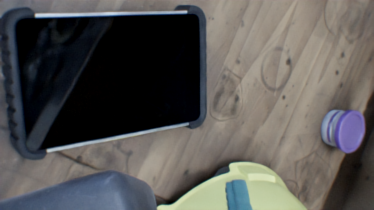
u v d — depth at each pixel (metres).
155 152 0.541
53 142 0.431
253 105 0.623
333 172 0.754
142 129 0.486
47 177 0.467
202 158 0.584
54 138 0.431
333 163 0.750
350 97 0.750
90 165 0.495
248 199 0.224
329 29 0.692
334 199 0.768
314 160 0.720
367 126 0.792
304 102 0.684
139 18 0.461
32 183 0.459
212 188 0.534
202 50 0.510
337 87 0.725
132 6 0.494
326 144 0.731
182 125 0.514
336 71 0.717
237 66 0.595
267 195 0.517
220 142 0.598
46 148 0.428
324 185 0.745
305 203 0.723
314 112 0.702
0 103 0.429
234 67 0.592
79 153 0.484
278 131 0.660
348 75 0.737
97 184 0.064
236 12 0.580
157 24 0.475
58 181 0.475
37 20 0.403
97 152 0.496
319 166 0.730
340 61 0.720
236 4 0.578
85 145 0.486
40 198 0.064
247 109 0.618
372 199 0.742
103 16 0.439
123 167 0.518
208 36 0.560
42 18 0.406
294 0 0.638
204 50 0.511
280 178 0.613
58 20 0.414
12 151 0.443
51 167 0.468
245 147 0.626
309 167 0.715
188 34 0.499
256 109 0.628
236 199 0.222
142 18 0.463
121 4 0.486
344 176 0.774
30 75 0.408
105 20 0.441
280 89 0.649
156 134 0.537
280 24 0.629
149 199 0.078
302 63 0.668
